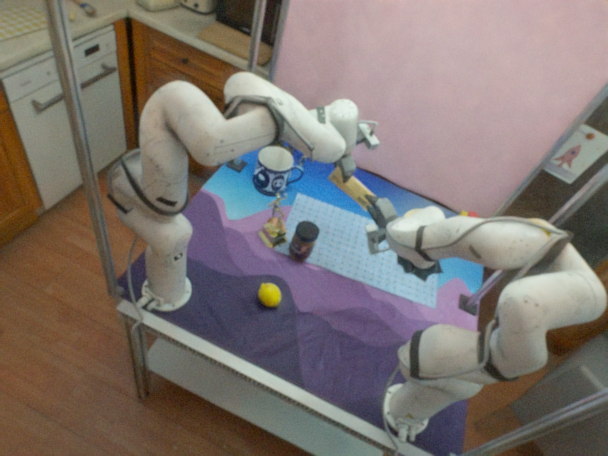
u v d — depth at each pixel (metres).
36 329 1.794
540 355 0.624
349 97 1.504
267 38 1.958
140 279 1.137
